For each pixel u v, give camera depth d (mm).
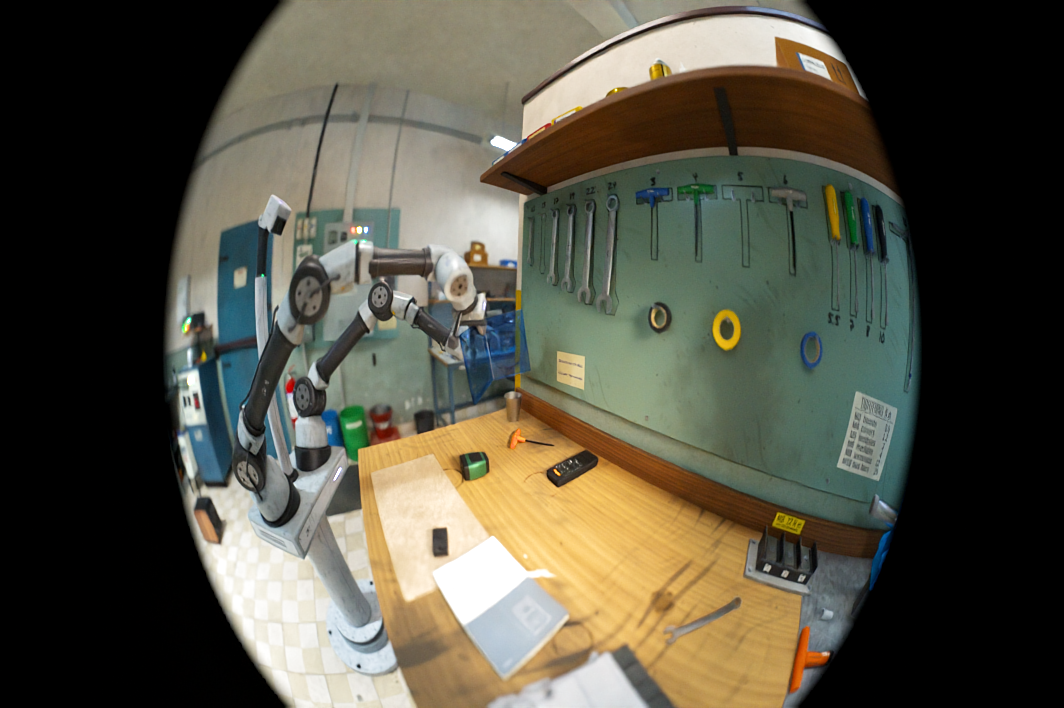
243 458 202
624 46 511
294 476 470
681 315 534
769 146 283
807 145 183
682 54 381
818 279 247
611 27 1015
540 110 855
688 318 521
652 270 583
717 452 471
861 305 144
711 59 322
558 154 622
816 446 255
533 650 236
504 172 737
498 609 295
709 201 437
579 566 398
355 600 562
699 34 311
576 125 477
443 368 2775
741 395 424
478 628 258
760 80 153
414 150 2082
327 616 507
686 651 194
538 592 332
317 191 1424
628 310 652
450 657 211
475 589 322
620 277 661
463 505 526
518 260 1050
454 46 1391
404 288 2323
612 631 267
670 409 573
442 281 536
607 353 719
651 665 195
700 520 455
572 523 505
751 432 402
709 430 489
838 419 207
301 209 1333
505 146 2235
